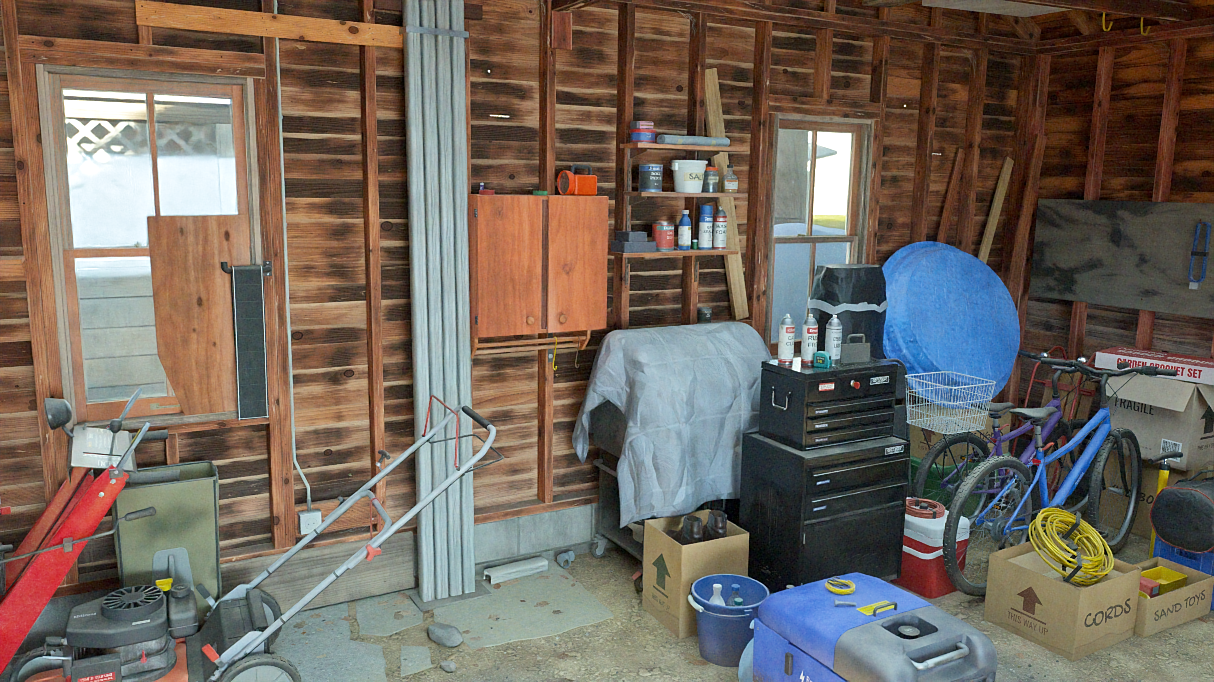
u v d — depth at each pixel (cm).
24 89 315.0
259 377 360.8
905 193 540.1
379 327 388.7
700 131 452.0
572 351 446.9
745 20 461.7
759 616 304.4
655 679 342.2
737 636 348.0
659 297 466.9
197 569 343.9
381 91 383.4
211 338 356.3
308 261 379.6
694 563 370.4
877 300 481.3
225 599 337.9
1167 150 499.6
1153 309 507.9
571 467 457.4
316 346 386.1
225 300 357.5
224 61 344.0
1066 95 556.7
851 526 386.5
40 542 324.6
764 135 471.7
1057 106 562.2
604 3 425.0
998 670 353.9
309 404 388.9
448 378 390.8
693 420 399.4
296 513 383.6
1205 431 467.8
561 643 368.0
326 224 380.4
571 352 446.8
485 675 343.3
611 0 417.9
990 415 465.8
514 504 440.2
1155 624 383.6
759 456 392.5
